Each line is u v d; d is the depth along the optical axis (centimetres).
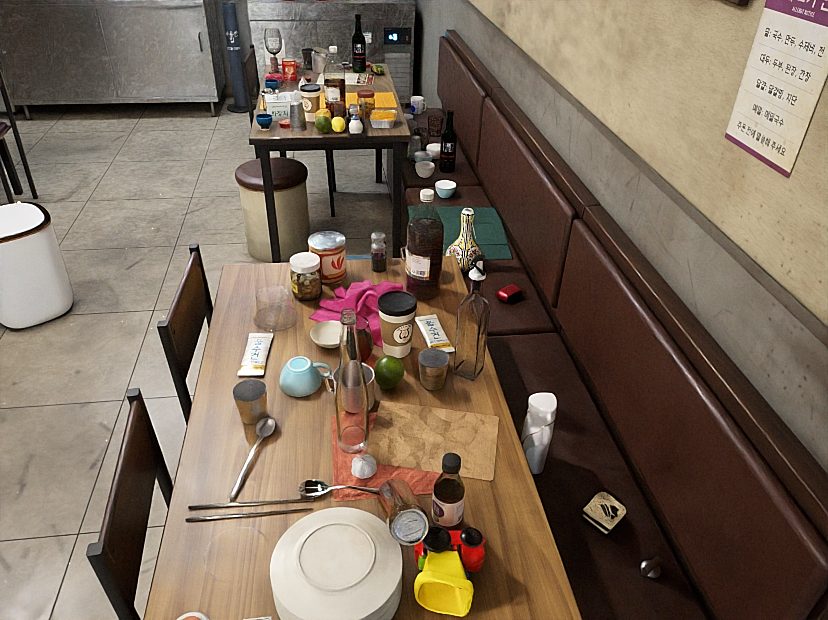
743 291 125.6
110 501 104.3
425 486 124.5
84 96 485.7
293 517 118.1
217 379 148.5
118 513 105.0
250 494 122.1
